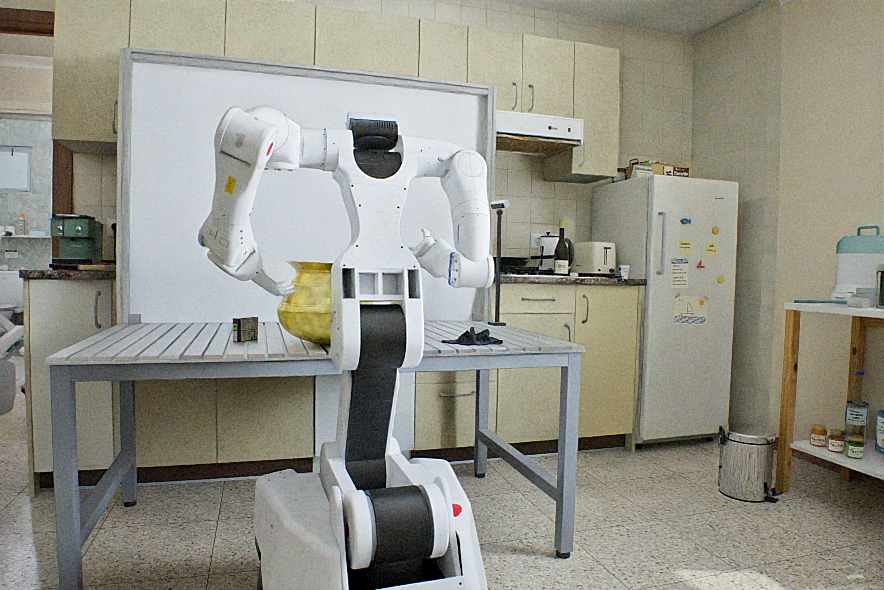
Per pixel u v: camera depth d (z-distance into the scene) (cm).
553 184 344.2
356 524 115.4
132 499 218.6
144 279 221.6
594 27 347.3
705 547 196.2
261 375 157.4
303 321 165.8
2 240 615.8
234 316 232.2
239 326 176.0
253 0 260.4
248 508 221.9
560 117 294.9
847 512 223.5
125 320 216.6
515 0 325.8
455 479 156.3
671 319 299.1
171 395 235.6
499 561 186.3
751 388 323.2
